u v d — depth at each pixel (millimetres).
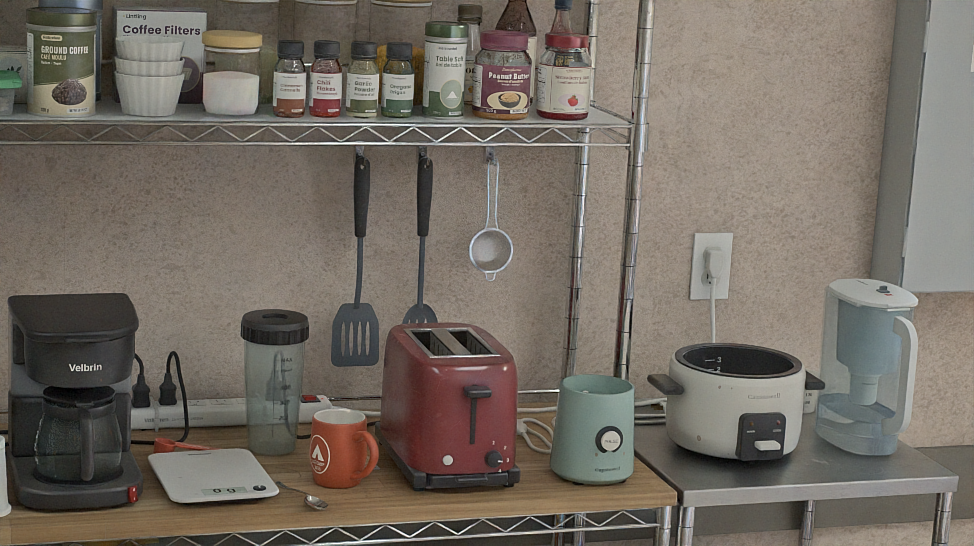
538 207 3133
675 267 3230
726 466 2911
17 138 2863
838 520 3421
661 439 3025
